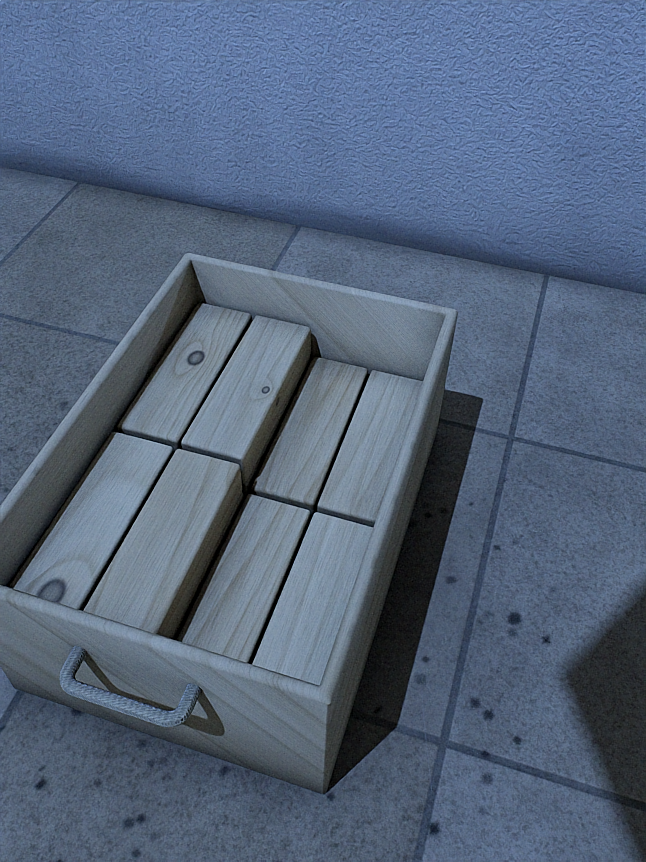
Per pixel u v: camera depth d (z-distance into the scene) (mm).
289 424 880
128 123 1268
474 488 951
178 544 722
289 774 706
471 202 1180
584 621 836
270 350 895
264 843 691
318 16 1056
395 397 910
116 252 1252
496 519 921
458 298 1187
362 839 694
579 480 961
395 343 909
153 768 732
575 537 906
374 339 915
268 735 652
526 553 891
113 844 689
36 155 1373
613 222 1133
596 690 786
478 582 866
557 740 753
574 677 795
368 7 1028
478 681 791
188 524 737
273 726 634
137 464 784
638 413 1035
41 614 618
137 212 1326
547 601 851
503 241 1210
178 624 720
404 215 1231
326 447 859
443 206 1199
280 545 775
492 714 767
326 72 1107
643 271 1173
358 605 621
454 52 1035
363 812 709
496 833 698
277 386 858
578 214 1141
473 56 1031
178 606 704
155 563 709
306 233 1292
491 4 981
